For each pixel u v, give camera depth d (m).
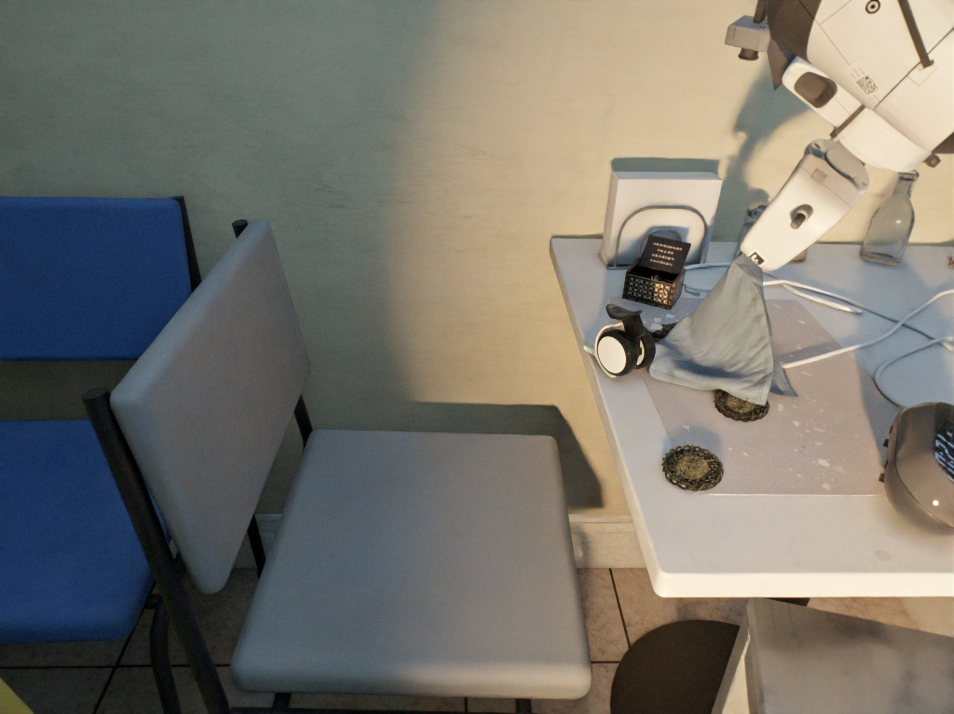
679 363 0.754
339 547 0.903
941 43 0.413
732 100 1.027
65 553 0.878
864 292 0.967
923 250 1.114
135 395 0.584
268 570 0.869
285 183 1.066
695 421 0.687
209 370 0.715
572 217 1.109
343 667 0.760
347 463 1.047
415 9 0.952
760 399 0.700
